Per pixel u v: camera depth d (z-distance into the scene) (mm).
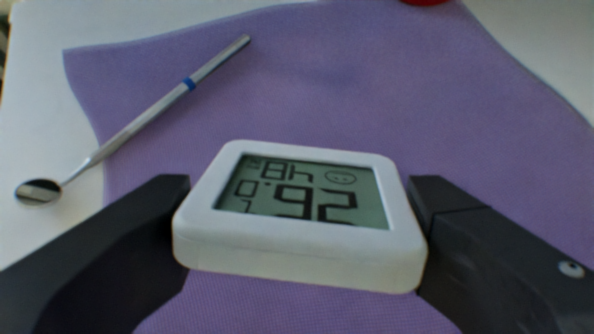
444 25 267
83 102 255
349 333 176
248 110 244
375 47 261
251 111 243
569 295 71
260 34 276
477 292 88
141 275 95
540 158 212
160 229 97
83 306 79
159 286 101
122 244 88
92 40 288
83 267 78
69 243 85
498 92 236
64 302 74
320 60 260
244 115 242
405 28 269
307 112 239
